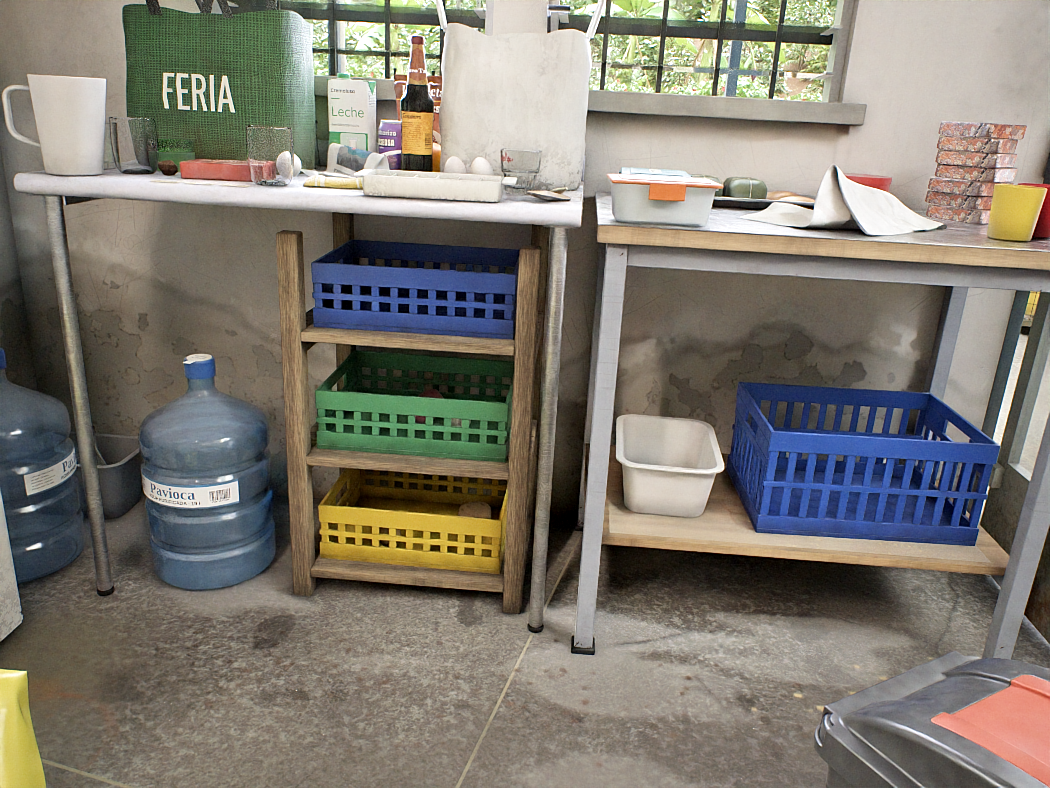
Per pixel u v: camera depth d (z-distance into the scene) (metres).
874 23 1.769
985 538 1.685
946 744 0.764
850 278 1.387
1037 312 1.879
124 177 1.477
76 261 2.065
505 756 1.385
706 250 1.389
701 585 1.920
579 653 1.652
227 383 2.144
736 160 1.878
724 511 1.740
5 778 0.998
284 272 1.563
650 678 1.595
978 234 1.487
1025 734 0.785
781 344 2.009
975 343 1.975
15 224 2.045
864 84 1.809
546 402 1.549
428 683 1.548
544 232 1.862
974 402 2.022
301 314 1.600
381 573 1.771
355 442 1.716
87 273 2.073
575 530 2.135
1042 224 1.468
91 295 2.092
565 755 1.394
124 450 2.167
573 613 1.787
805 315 1.982
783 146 1.862
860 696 0.902
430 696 1.515
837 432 1.901
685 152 1.880
